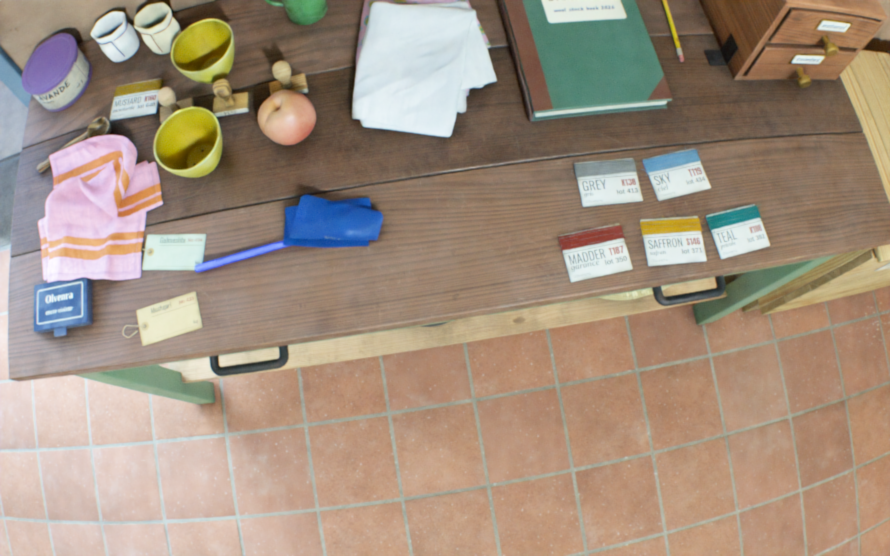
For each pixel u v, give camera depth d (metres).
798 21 0.720
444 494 1.501
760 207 0.834
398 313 0.797
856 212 0.834
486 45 0.893
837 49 0.741
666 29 0.912
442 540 1.471
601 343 1.594
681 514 1.478
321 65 0.892
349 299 0.802
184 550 1.454
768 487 1.489
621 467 1.513
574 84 0.850
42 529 1.449
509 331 1.379
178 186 0.844
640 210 0.832
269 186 0.842
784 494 1.482
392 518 1.484
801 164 0.853
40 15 0.818
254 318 0.796
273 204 0.835
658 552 1.454
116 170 0.847
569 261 0.810
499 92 0.878
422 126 0.850
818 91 0.890
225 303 0.801
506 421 1.545
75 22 0.875
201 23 0.840
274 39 0.907
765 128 0.868
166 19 0.834
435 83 0.849
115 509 1.477
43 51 0.835
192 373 1.355
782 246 0.819
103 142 0.840
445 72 0.851
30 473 1.492
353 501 1.496
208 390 1.515
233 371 0.870
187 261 0.814
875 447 1.504
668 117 0.870
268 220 0.830
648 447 1.524
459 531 1.476
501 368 1.579
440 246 0.819
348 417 1.550
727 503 1.482
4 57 0.874
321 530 1.477
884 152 1.041
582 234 0.818
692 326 1.603
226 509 1.486
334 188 0.841
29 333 0.789
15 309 0.798
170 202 0.838
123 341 0.787
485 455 1.524
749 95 0.883
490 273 0.810
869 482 1.477
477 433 1.539
